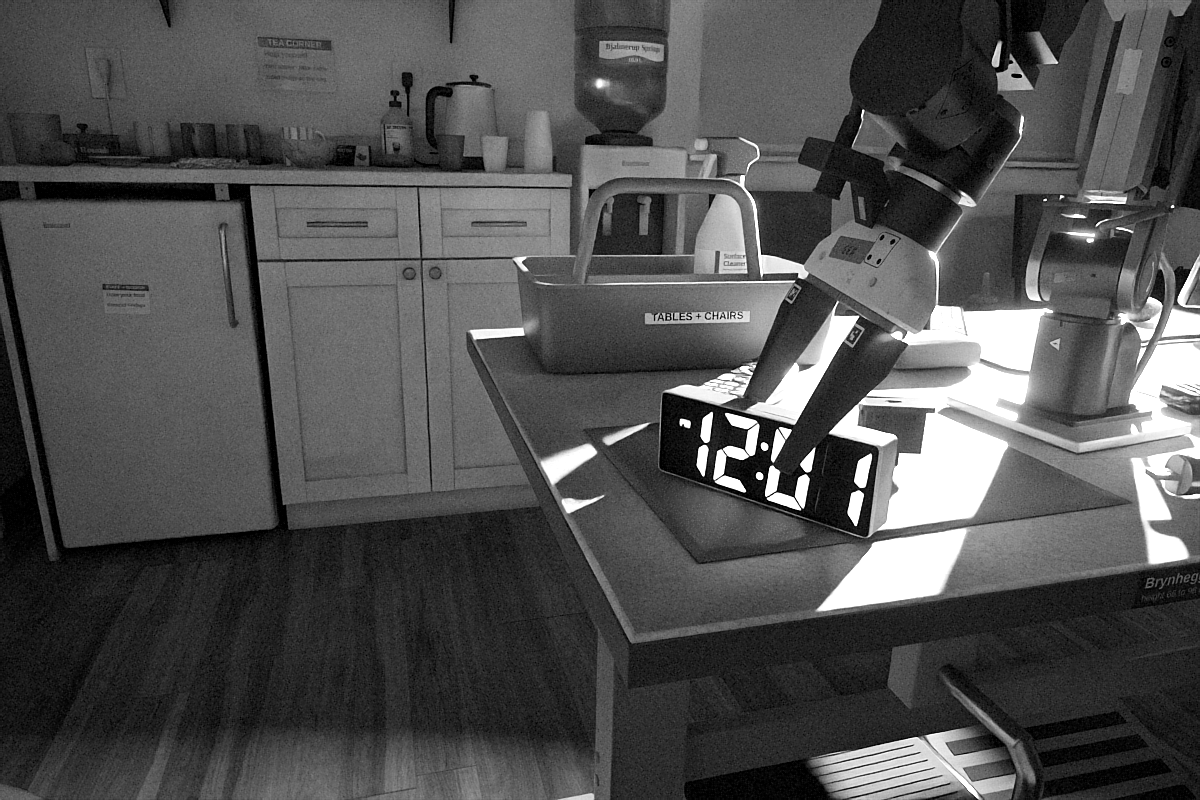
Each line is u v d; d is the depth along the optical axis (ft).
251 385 6.293
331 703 4.784
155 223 5.795
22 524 6.894
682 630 1.296
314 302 6.230
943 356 2.877
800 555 1.545
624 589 1.411
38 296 5.731
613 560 1.509
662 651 1.283
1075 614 1.513
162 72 7.128
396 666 5.136
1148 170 2.145
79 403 6.002
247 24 7.195
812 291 1.762
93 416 6.054
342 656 5.224
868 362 1.505
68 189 7.006
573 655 5.290
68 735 4.479
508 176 6.281
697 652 1.302
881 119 1.384
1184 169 2.016
